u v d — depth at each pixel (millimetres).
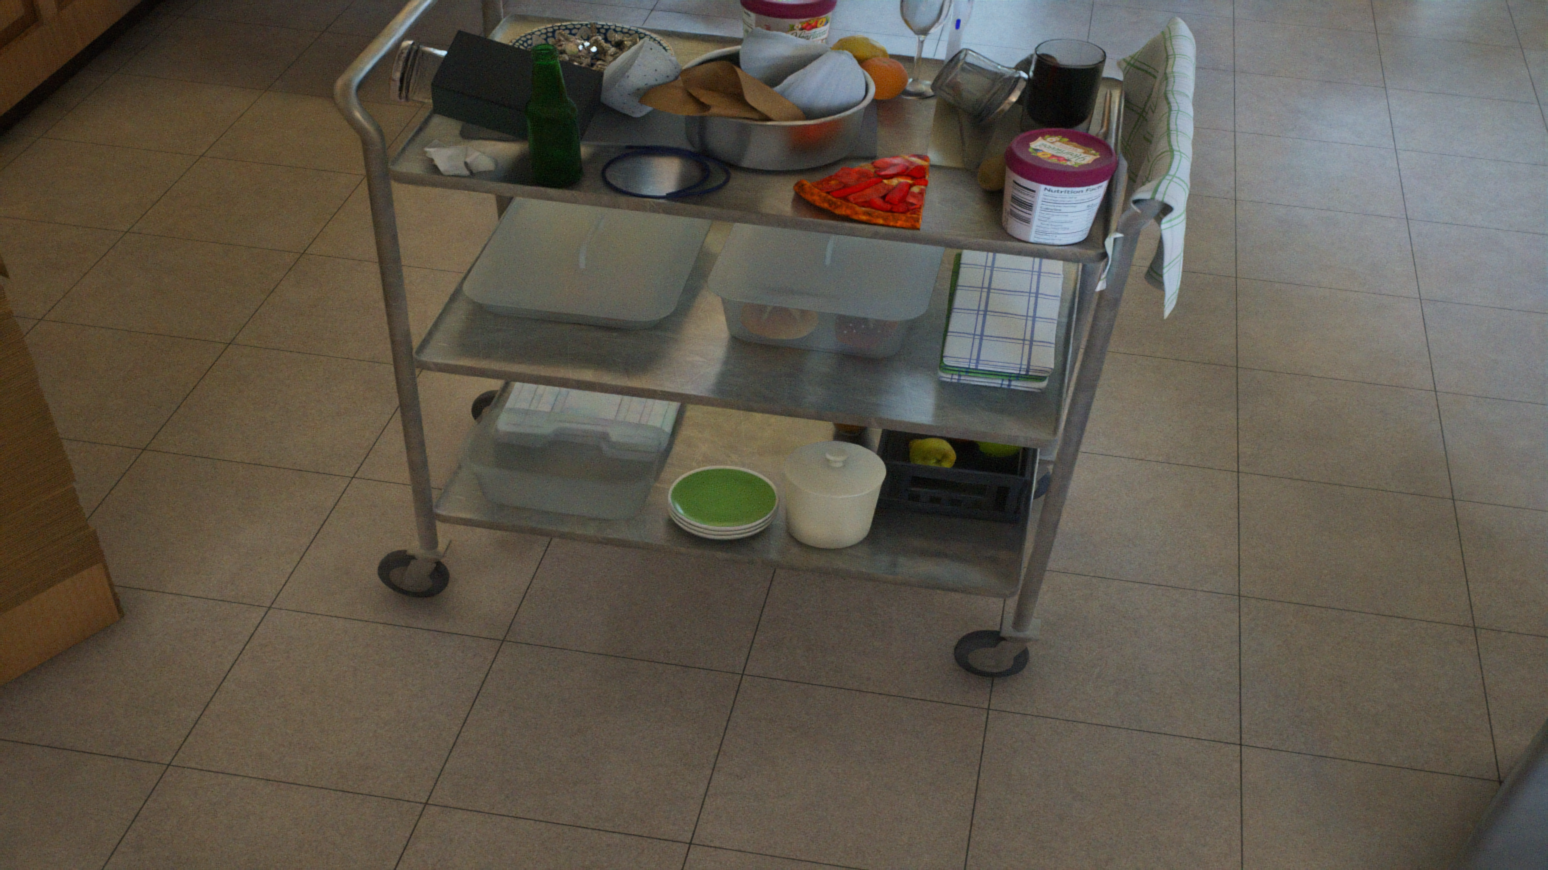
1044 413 2143
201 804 2223
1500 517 2800
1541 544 2751
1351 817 2291
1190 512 2775
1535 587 2669
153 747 2294
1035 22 4230
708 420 2585
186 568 2568
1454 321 3254
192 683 2387
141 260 3218
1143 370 3082
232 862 2153
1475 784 2346
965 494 2390
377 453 2801
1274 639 2552
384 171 1960
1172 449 2904
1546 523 2794
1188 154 1860
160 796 2230
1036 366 2160
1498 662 2535
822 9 2116
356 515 2679
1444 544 2741
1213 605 2605
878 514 2431
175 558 2584
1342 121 3884
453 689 2400
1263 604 2611
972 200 1963
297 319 3090
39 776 2247
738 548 2362
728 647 2489
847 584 2605
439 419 2879
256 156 3543
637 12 4173
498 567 2600
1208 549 2706
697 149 2027
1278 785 2329
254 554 2599
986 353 2177
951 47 2122
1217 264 3378
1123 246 1866
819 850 2209
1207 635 2553
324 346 3029
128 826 2190
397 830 2204
